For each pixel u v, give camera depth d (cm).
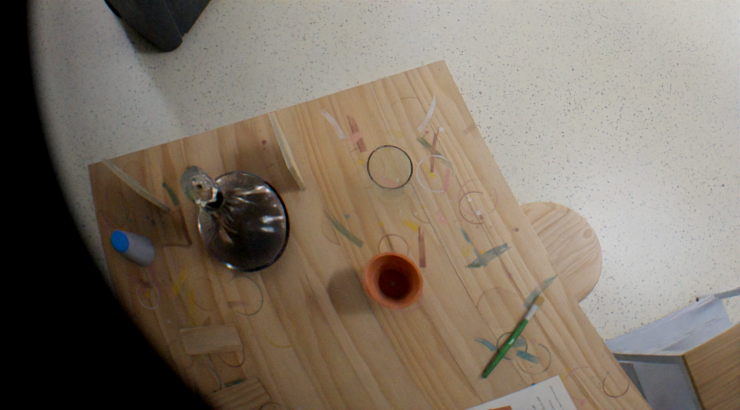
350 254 73.1
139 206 58.1
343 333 63.2
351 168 83.2
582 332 78.0
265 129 80.2
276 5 174.8
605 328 144.1
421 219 82.4
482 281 78.9
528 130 184.0
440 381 63.8
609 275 157.7
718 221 184.9
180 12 138.3
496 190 91.3
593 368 73.6
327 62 170.1
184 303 52.2
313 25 176.6
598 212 172.3
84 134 105.4
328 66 169.3
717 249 176.5
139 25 128.6
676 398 111.9
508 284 80.1
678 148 201.2
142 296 48.0
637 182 185.3
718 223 184.3
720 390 76.6
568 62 209.5
